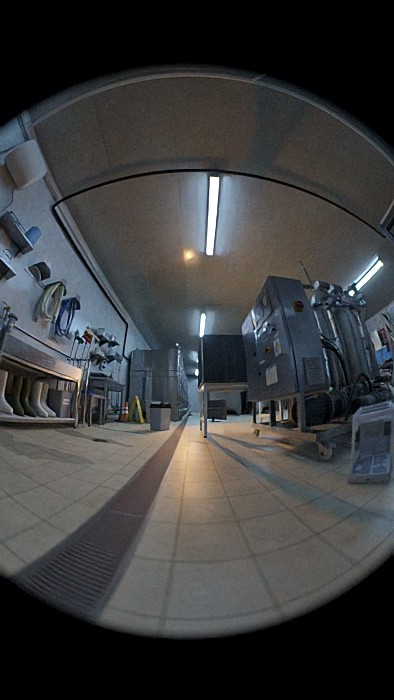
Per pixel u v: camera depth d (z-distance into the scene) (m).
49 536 0.130
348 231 1.534
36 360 1.203
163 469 0.841
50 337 1.878
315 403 0.989
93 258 2.688
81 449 0.978
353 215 1.136
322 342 1.135
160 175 1.351
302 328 1.089
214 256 2.809
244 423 3.397
